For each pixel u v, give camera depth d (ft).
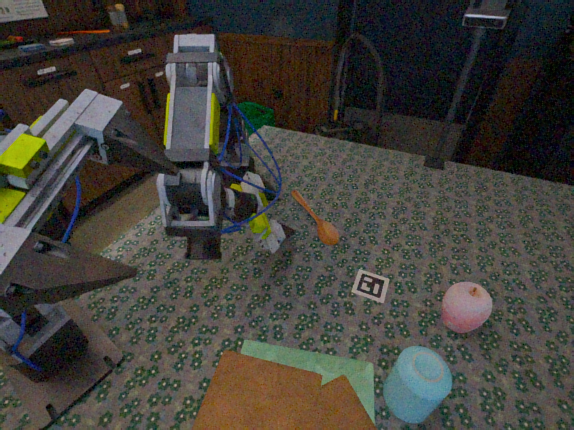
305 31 6.792
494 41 5.638
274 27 7.043
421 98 6.780
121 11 5.963
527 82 5.568
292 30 6.904
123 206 6.399
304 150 3.365
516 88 5.695
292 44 7.070
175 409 1.391
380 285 1.929
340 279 1.970
